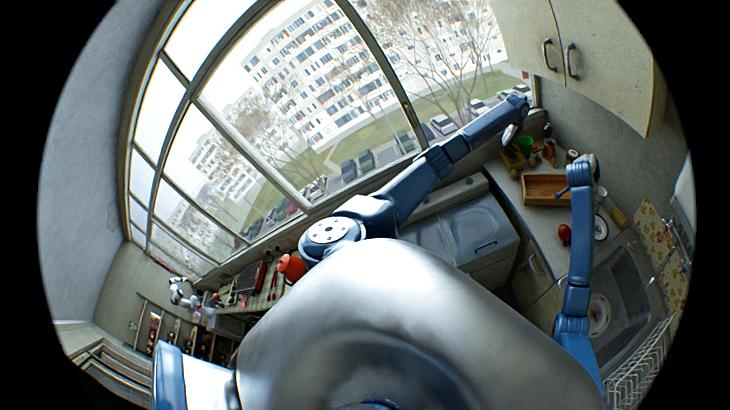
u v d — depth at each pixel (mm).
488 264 767
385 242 158
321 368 96
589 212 245
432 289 103
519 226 725
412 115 683
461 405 51
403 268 121
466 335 74
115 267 941
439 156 548
